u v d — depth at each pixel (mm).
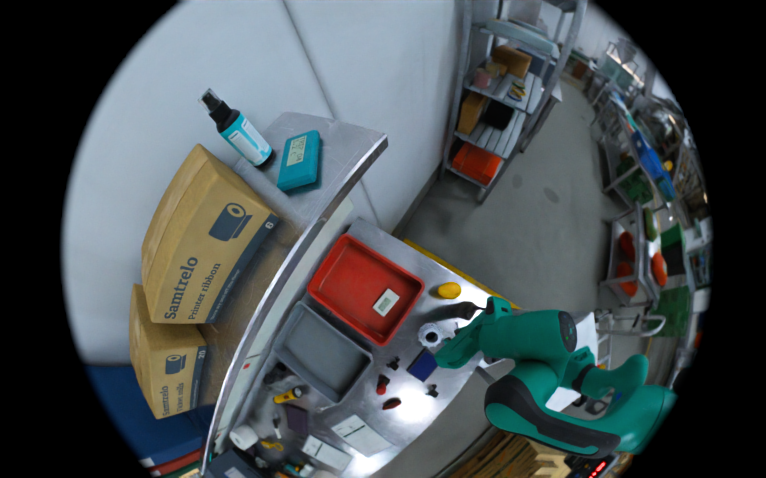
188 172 121
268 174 226
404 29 308
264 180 224
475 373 1300
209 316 167
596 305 1219
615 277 1102
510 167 1724
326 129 233
